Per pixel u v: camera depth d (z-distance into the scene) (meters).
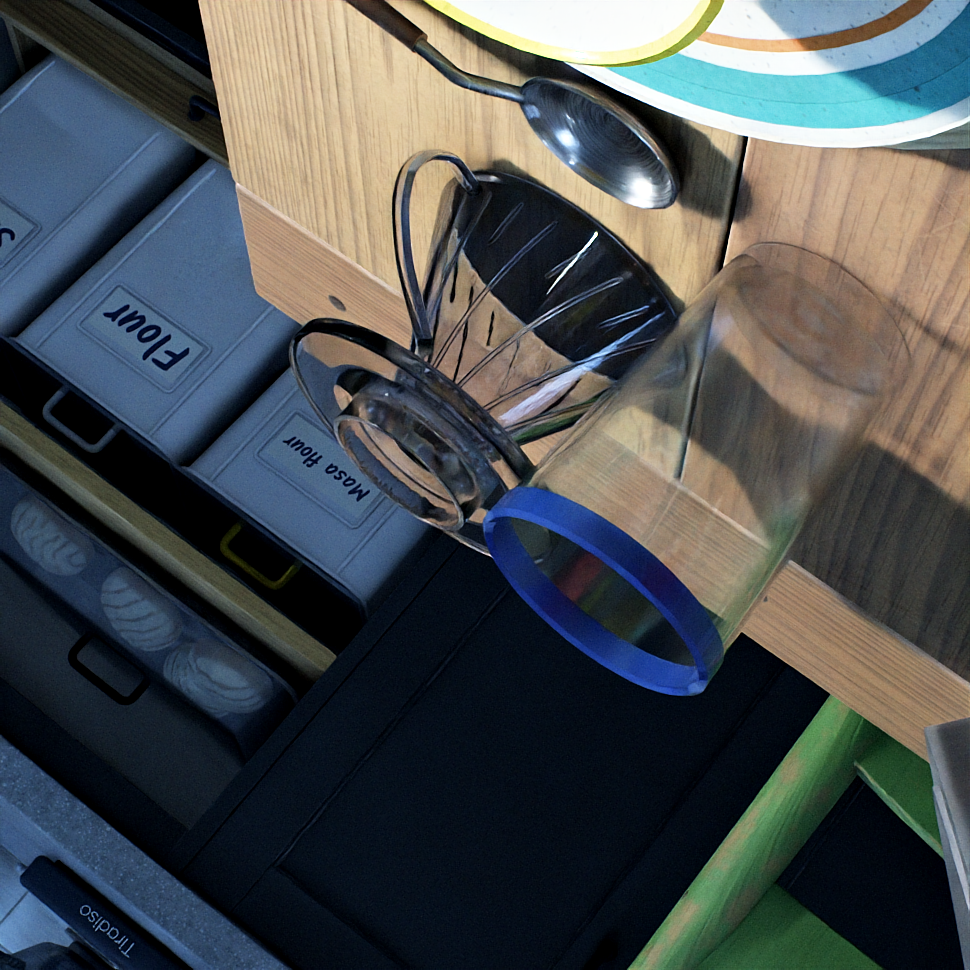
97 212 2.390
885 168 0.518
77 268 2.393
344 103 0.691
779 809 0.942
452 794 1.999
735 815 1.982
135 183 2.415
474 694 2.042
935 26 0.424
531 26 0.451
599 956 1.884
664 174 0.582
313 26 0.662
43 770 1.982
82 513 2.208
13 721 2.022
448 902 1.955
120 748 2.659
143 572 2.170
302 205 0.781
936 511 0.640
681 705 2.036
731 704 2.036
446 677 2.049
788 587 0.759
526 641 2.064
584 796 1.998
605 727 2.027
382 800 1.997
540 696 2.040
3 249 2.360
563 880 1.963
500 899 1.956
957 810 0.066
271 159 0.767
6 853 2.606
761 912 0.941
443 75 0.591
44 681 2.697
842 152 0.526
